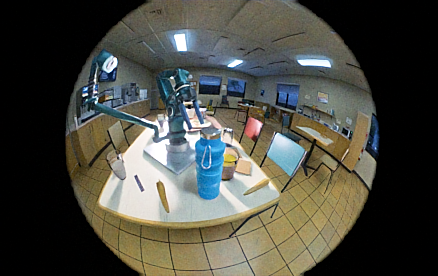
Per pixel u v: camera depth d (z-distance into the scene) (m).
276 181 1.336
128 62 1.986
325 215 0.540
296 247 0.349
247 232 0.670
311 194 0.985
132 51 1.515
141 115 3.509
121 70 1.779
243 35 1.709
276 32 1.133
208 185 0.261
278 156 0.748
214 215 0.245
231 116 5.096
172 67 5.190
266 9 0.448
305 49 1.232
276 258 0.317
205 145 0.225
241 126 3.690
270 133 3.359
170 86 0.453
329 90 2.015
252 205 0.282
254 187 0.331
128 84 2.262
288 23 0.611
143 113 3.696
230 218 0.239
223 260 0.386
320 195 0.906
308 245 0.288
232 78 6.600
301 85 3.449
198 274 0.209
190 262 0.325
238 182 0.381
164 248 0.386
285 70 3.666
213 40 2.179
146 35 1.030
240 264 0.337
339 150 1.668
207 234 0.639
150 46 1.771
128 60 1.915
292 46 1.444
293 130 3.978
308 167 1.592
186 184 0.343
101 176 0.708
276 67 3.720
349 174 1.050
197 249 0.473
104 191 0.159
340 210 0.416
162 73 0.387
